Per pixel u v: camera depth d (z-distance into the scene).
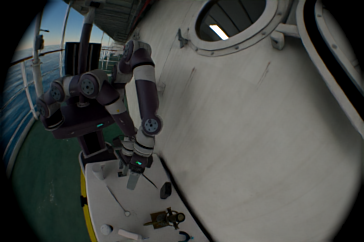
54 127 0.221
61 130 0.249
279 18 0.098
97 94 0.237
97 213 0.239
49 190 0.295
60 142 0.690
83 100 0.393
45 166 0.388
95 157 0.702
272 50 0.159
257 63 0.203
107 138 1.173
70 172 0.583
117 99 0.289
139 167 0.262
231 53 0.258
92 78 0.196
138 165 0.260
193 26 0.350
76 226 0.279
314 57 0.055
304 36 0.055
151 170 0.555
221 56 0.290
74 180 0.563
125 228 0.253
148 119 0.260
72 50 0.213
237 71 0.256
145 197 0.414
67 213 0.302
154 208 0.387
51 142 0.590
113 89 0.271
